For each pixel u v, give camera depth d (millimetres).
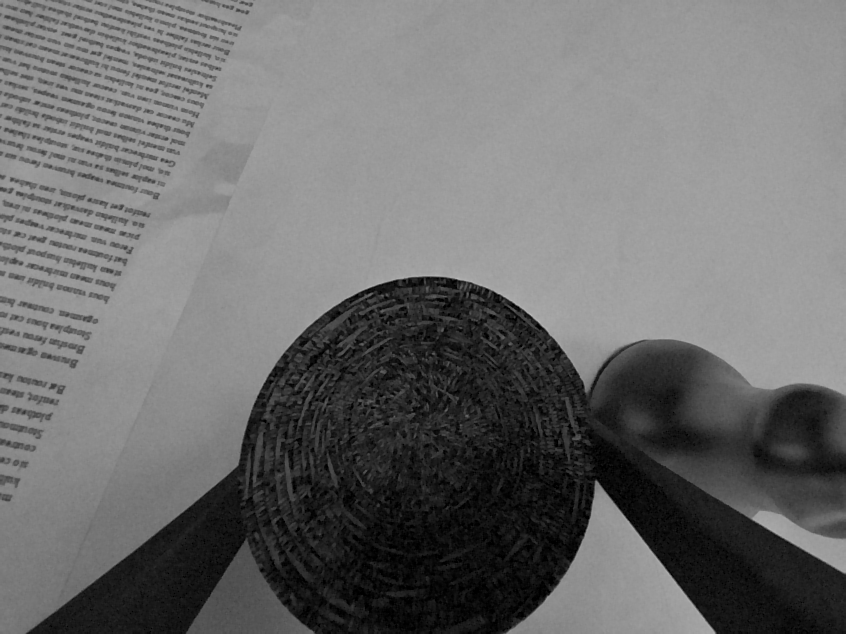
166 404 113
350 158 141
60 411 108
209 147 134
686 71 177
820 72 190
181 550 59
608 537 121
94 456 107
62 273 117
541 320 136
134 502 106
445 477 117
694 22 185
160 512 106
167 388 114
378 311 93
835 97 187
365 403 119
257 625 103
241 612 103
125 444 109
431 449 118
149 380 113
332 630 71
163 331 117
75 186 124
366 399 119
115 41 138
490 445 121
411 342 114
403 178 142
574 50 170
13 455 104
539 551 85
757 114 176
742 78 181
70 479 105
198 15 146
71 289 116
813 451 76
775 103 180
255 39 147
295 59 148
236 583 105
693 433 102
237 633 102
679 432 105
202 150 133
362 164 141
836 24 201
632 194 155
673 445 106
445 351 120
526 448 104
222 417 114
